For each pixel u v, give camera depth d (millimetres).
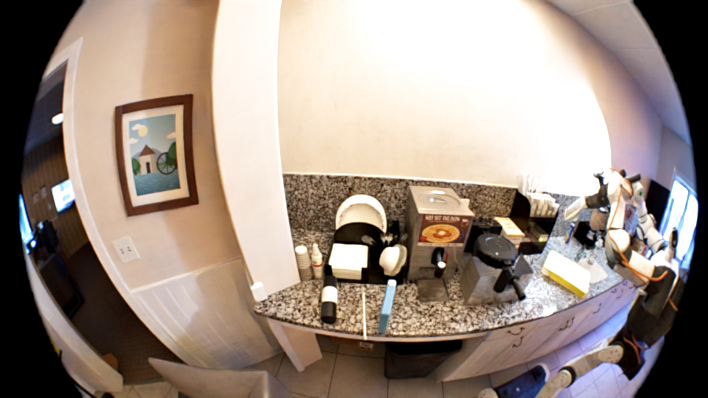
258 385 482
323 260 962
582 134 722
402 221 1116
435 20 678
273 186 619
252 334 976
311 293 762
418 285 774
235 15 335
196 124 543
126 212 416
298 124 982
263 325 1014
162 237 551
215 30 325
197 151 579
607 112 571
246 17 358
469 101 828
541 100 730
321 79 876
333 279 775
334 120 956
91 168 257
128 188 400
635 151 536
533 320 534
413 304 711
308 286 798
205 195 648
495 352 687
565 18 407
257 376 518
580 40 436
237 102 458
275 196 635
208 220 681
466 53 727
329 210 1142
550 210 790
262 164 572
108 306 801
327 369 1098
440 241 734
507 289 654
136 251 465
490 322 573
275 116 547
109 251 360
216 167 648
